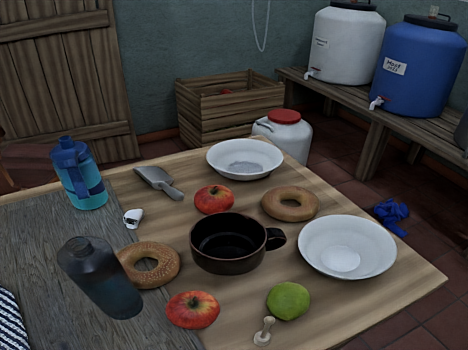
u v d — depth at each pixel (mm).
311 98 2639
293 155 1774
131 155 2036
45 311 433
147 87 1965
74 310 440
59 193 667
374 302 465
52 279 485
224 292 485
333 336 418
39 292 461
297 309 415
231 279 506
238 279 506
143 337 412
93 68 1554
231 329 431
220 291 486
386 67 1500
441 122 1565
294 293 427
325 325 435
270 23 1991
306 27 2122
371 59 1806
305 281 503
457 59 1327
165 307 456
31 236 561
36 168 1283
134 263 515
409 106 1533
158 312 448
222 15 1819
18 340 372
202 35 1866
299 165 768
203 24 1815
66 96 1613
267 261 538
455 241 1504
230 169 737
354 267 518
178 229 596
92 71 1564
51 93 1570
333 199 670
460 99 1676
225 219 558
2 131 900
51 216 608
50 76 1502
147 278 464
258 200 665
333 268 518
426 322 1135
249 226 555
